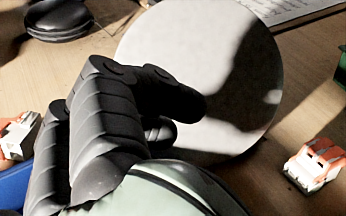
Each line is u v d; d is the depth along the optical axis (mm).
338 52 429
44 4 432
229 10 265
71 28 414
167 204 73
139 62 265
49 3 434
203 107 166
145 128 173
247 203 268
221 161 286
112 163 83
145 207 73
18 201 250
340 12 509
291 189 278
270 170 292
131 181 78
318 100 360
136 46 263
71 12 419
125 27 464
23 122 291
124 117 102
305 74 394
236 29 268
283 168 294
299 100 360
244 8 267
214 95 274
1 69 390
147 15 261
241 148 286
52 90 364
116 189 77
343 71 369
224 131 280
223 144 283
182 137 278
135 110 112
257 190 277
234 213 75
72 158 97
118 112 103
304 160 278
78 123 105
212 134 280
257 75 275
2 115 335
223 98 275
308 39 451
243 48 270
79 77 129
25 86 368
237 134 282
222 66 270
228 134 281
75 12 421
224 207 75
